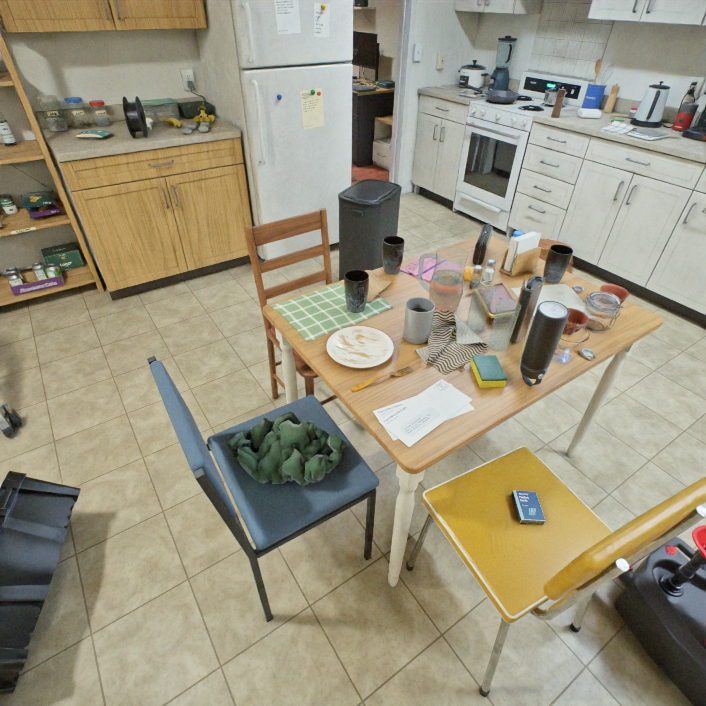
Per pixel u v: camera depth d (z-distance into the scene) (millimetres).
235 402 2163
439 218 3944
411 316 1283
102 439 1976
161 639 1375
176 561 1562
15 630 1198
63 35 2445
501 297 1471
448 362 1274
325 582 1514
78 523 1667
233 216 2919
